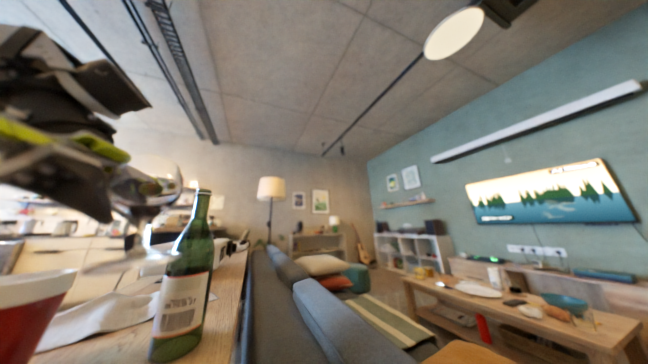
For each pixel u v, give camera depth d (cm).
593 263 161.9
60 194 13.9
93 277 208.0
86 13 149.3
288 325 35.4
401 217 374.5
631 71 152.3
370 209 463.4
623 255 149.2
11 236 200.4
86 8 145.9
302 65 201.0
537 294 190.3
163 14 140.6
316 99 255.2
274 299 48.3
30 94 16.6
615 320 88.2
